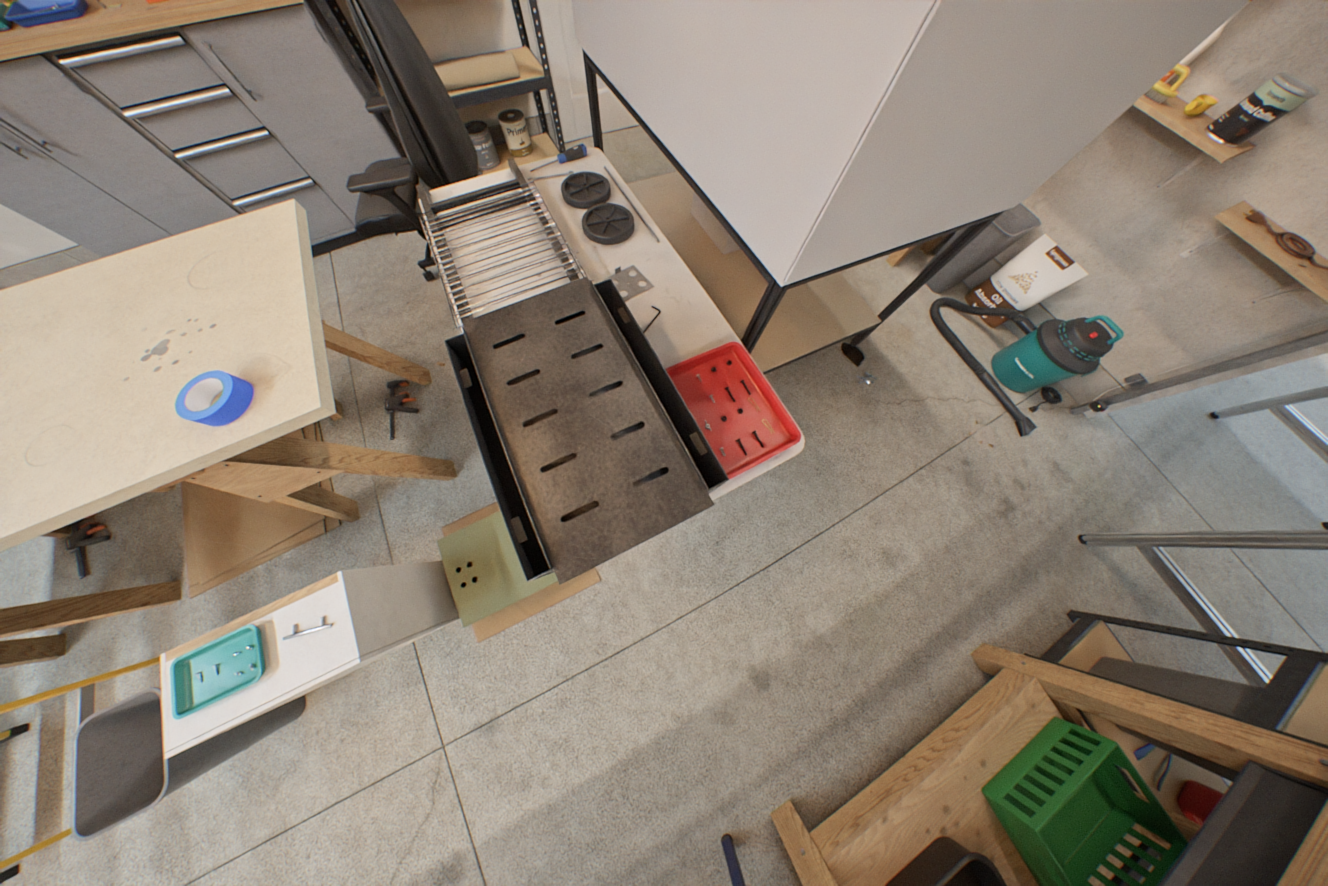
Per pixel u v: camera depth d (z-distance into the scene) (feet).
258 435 1.930
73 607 2.990
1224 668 3.989
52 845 2.853
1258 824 1.708
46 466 1.765
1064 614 4.147
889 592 4.157
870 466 4.737
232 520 3.947
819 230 1.927
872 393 5.158
